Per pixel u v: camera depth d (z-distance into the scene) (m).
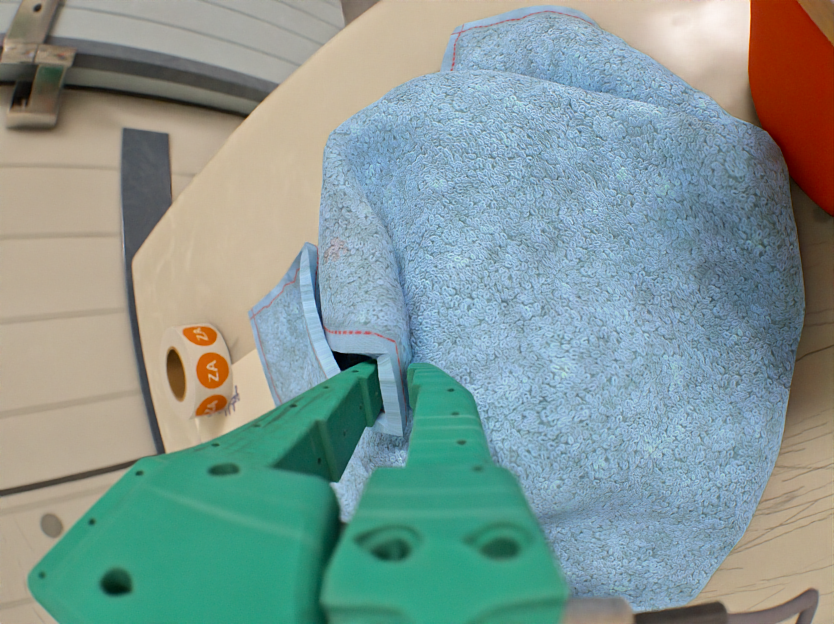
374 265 0.117
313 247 0.160
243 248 0.255
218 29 0.540
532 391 0.109
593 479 0.104
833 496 0.081
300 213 0.220
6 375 0.297
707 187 0.088
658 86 0.099
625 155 0.104
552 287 0.119
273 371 0.236
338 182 0.129
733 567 0.105
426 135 0.124
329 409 0.085
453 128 0.120
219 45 0.538
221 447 0.070
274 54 0.636
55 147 0.377
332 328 0.117
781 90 0.058
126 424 0.405
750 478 0.090
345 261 0.119
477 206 0.124
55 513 0.301
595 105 0.104
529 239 0.121
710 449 0.098
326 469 0.085
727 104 0.099
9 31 0.236
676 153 0.092
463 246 0.126
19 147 0.331
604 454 0.102
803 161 0.068
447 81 0.122
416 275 0.132
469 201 0.124
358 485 0.196
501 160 0.118
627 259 0.114
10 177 0.322
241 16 0.587
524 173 0.118
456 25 0.155
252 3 0.615
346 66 0.194
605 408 0.103
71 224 0.392
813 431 0.089
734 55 0.092
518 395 0.110
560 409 0.105
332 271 0.122
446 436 0.073
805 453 0.091
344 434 0.092
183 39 0.481
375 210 0.149
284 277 0.215
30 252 0.343
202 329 0.273
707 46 0.098
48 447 0.319
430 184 0.128
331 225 0.126
